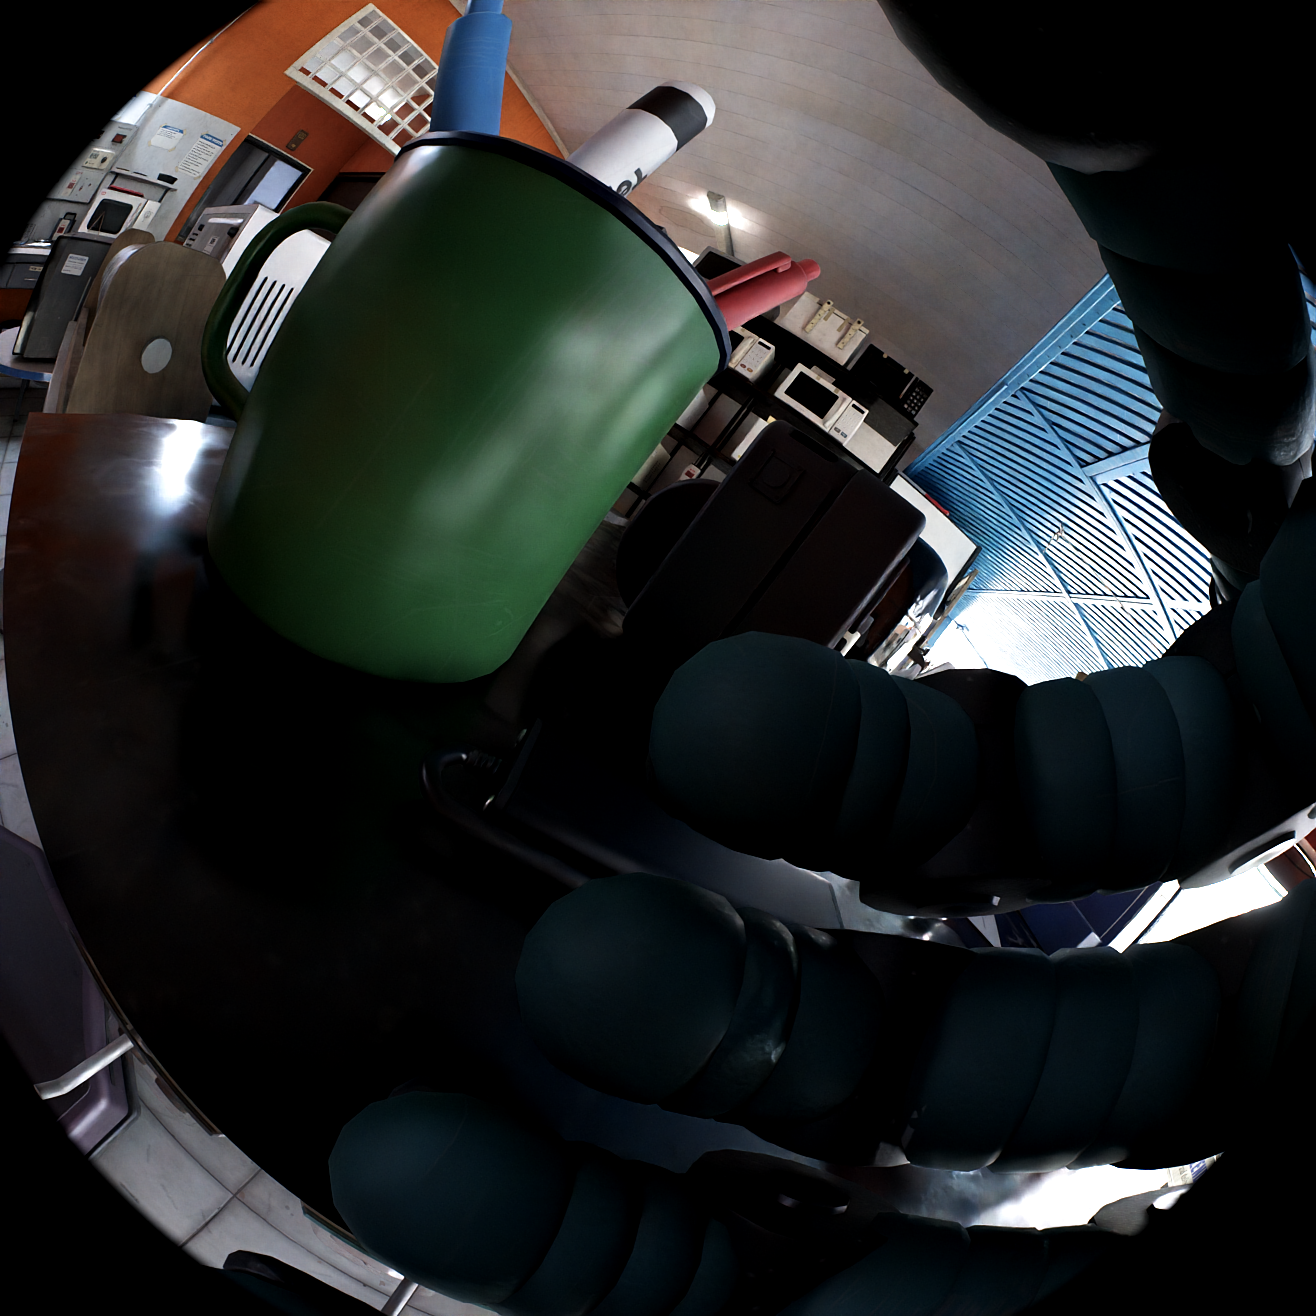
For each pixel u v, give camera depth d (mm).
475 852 55
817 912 73
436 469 53
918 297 2288
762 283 91
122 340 89
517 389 51
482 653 80
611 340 53
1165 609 1107
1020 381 1176
